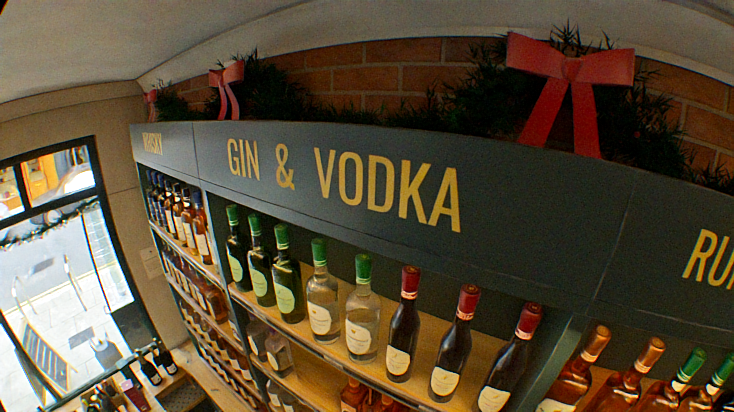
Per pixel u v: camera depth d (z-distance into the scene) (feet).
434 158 1.151
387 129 1.225
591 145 1.138
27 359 3.189
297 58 2.648
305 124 1.472
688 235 0.651
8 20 0.573
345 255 2.970
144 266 6.278
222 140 1.979
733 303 0.532
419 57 2.025
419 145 1.168
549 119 1.206
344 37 2.240
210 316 3.878
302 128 1.492
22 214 3.357
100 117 4.568
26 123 2.972
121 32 1.818
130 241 5.843
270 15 2.225
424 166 1.184
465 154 1.075
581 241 0.912
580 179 0.859
